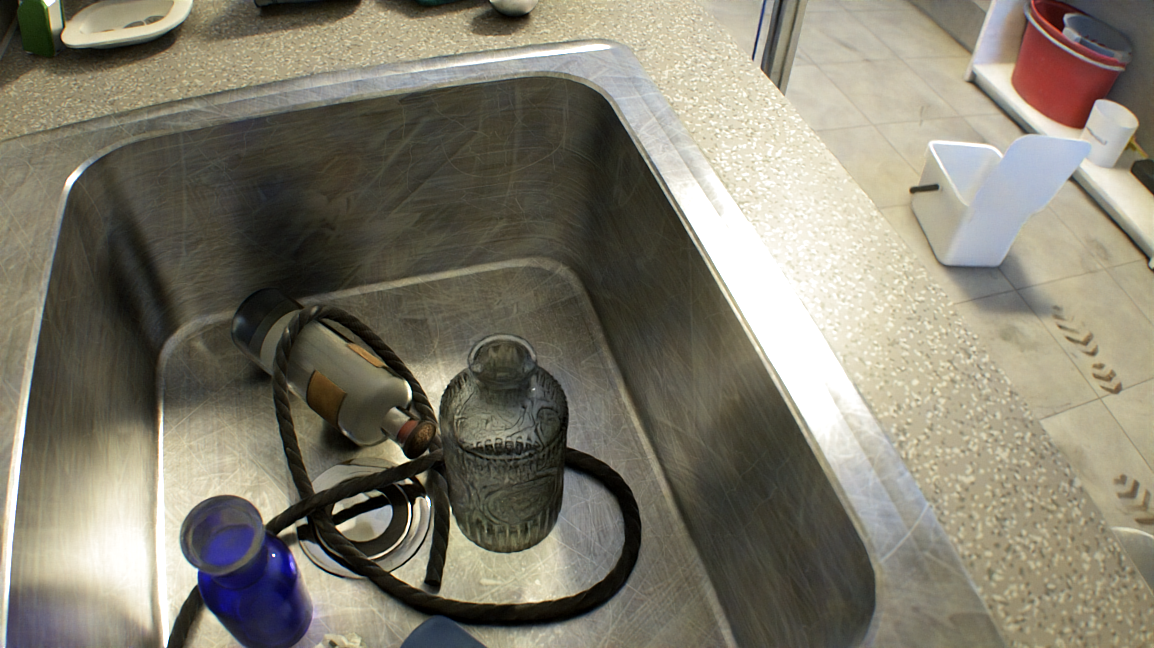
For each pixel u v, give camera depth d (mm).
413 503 534
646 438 579
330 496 511
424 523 525
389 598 490
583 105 587
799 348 414
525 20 636
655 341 544
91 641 365
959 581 327
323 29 617
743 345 428
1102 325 1738
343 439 566
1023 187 1611
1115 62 1983
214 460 546
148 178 535
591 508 541
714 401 471
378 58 588
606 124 573
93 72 574
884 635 312
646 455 571
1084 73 2053
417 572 503
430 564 496
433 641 456
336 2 650
